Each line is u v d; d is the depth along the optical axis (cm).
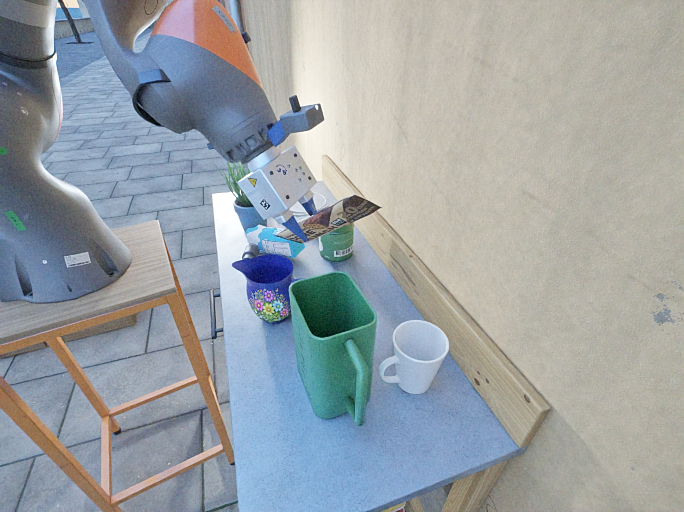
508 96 44.7
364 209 51.6
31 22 55.5
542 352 47.2
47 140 68.9
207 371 146.5
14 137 61.6
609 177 34.7
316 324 60.9
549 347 45.9
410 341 61.4
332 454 51.4
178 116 44.5
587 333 40.2
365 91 86.2
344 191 109.7
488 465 51.6
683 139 28.6
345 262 90.4
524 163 44.3
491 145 49.1
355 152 100.4
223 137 47.5
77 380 119.3
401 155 74.7
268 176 49.5
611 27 32.1
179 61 41.9
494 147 48.7
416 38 61.6
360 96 89.7
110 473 117.2
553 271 43.1
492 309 55.5
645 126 31.0
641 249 33.1
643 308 33.9
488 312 56.5
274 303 66.9
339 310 60.9
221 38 43.6
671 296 31.5
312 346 46.0
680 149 28.9
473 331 57.9
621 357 36.9
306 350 49.4
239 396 59.0
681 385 32.0
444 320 65.9
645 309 33.8
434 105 60.2
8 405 76.5
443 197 62.7
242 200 96.6
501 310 53.5
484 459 51.0
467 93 51.8
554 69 38.1
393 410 57.1
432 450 52.0
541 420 48.2
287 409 57.1
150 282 83.0
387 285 83.0
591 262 38.2
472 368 59.9
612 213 35.1
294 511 45.5
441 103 58.2
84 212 77.2
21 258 73.3
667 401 33.4
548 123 40.0
